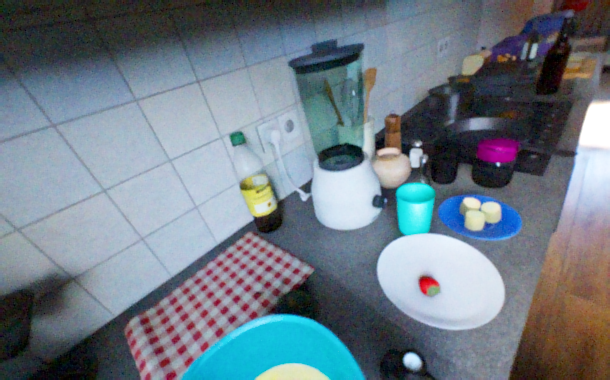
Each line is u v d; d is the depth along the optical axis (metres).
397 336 0.388
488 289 0.407
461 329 0.377
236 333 0.317
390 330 0.398
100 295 0.512
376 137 1.036
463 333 0.372
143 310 0.540
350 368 0.267
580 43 3.342
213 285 0.544
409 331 0.391
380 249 0.539
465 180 0.674
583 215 1.563
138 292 0.563
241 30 0.567
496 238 0.476
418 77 1.214
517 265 0.443
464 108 1.001
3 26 0.343
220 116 0.586
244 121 0.633
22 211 0.403
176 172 0.553
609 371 0.953
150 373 0.404
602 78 3.258
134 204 0.511
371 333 0.400
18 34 0.354
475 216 0.510
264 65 0.630
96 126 0.438
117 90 0.445
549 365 1.005
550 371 0.989
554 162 0.656
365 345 0.388
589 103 0.885
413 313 0.395
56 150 0.411
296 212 0.718
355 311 0.436
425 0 1.074
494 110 0.996
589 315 1.117
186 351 0.433
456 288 0.425
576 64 1.131
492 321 0.377
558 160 0.660
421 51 1.167
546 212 0.526
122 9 0.421
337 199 0.559
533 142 0.746
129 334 0.479
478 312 0.381
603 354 0.997
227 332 0.445
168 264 0.595
